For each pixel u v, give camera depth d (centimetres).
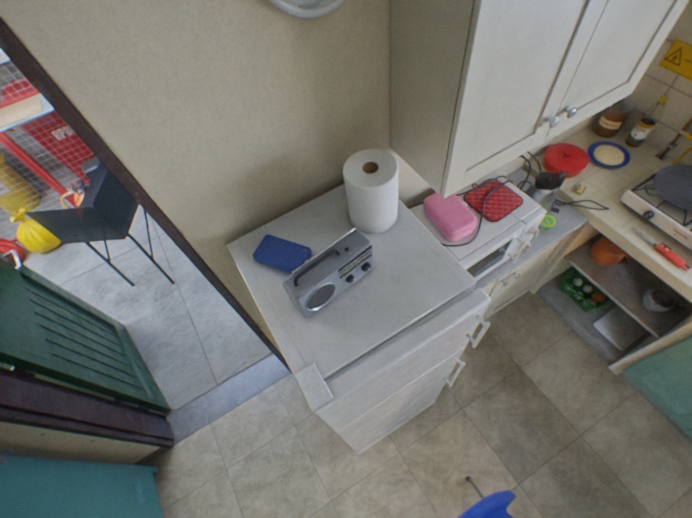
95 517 151.3
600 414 207.8
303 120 101.0
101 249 309.2
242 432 222.3
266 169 106.6
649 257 157.0
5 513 118.2
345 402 92.3
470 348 234.6
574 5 81.5
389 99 111.2
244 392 234.7
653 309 183.4
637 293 193.5
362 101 107.0
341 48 91.4
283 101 93.6
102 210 209.2
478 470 199.9
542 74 94.1
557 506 188.2
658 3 98.3
